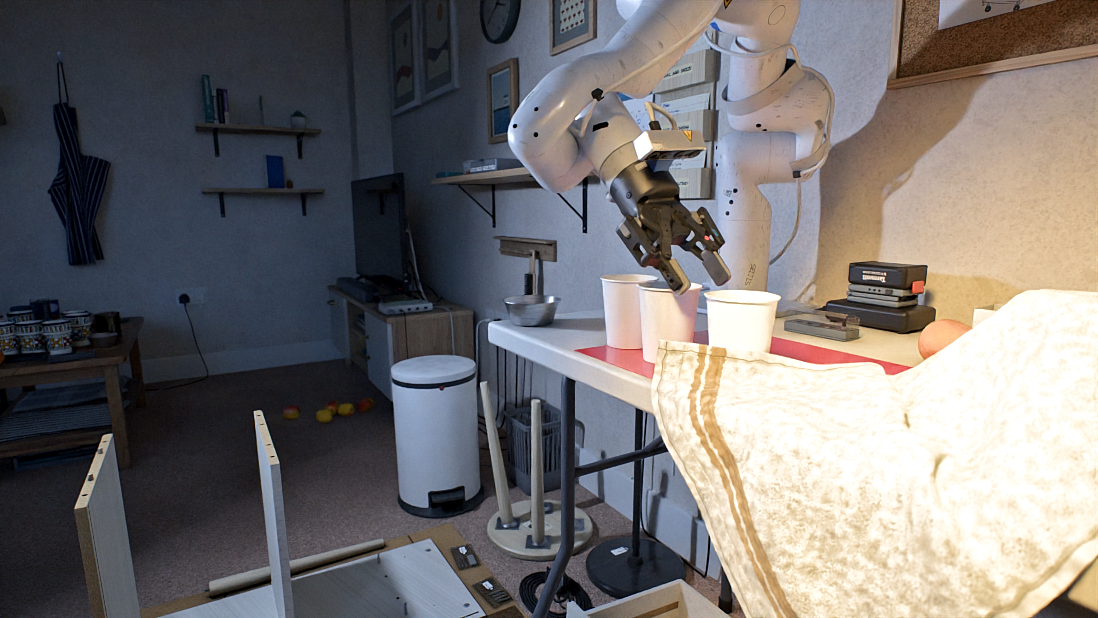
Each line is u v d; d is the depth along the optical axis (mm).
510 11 2022
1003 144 866
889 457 426
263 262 3341
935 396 511
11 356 1921
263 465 1210
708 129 1335
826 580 466
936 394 512
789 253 1204
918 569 398
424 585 1405
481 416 2611
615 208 1686
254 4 3127
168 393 2951
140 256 3040
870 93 1029
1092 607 327
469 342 2544
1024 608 341
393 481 1992
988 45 862
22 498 1870
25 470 2073
